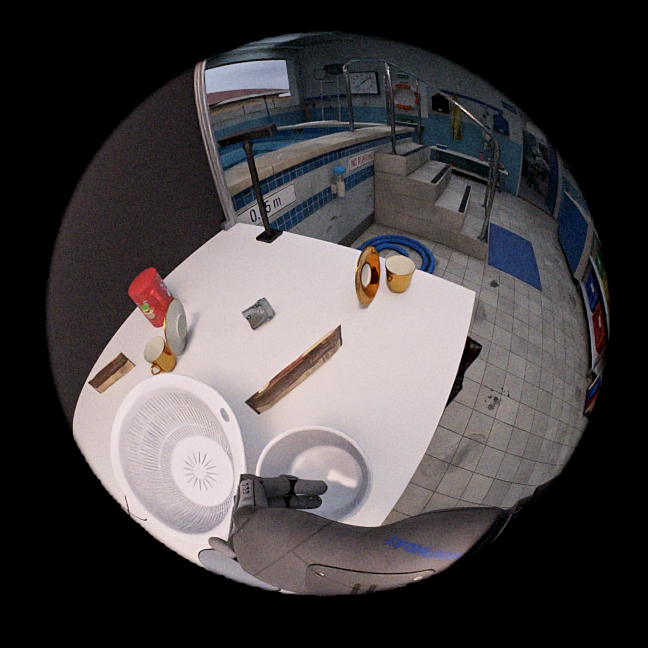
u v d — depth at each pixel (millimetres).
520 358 1068
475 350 736
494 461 747
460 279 1518
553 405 805
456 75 1486
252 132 414
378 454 300
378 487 266
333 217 1492
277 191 1003
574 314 1160
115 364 375
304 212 1234
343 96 3074
